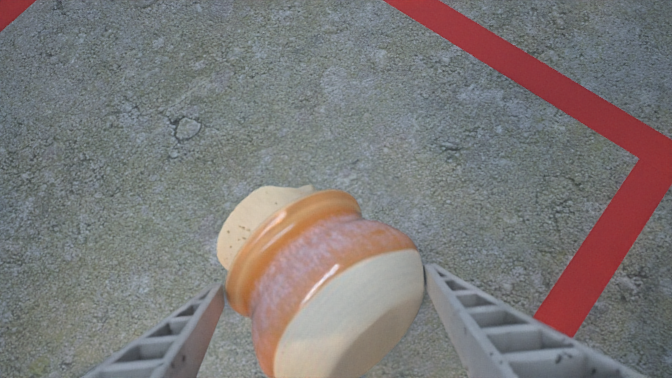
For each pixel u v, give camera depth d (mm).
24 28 383
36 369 306
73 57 373
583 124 344
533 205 327
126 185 341
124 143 351
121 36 378
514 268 315
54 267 325
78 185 342
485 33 368
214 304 136
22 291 321
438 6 376
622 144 338
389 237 134
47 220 335
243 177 340
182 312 127
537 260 316
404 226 326
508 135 343
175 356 101
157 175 342
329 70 363
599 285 310
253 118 353
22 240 332
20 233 333
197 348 117
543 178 333
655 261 314
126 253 327
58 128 356
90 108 360
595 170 333
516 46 364
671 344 299
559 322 304
